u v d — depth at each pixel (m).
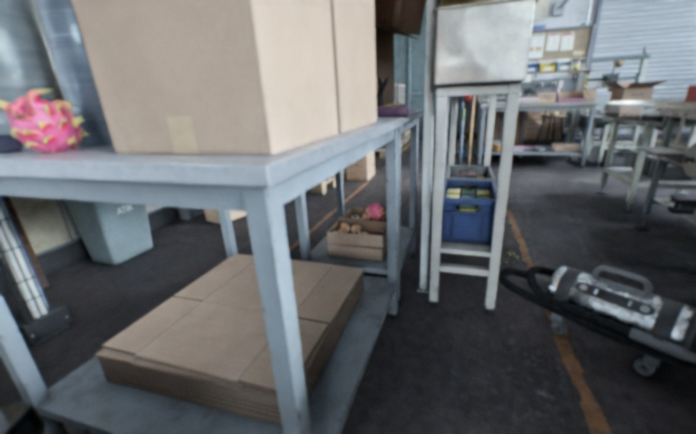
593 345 1.352
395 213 1.370
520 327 1.473
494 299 1.532
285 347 0.553
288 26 0.513
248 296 1.216
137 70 0.512
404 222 2.756
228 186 0.479
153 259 2.281
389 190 1.343
